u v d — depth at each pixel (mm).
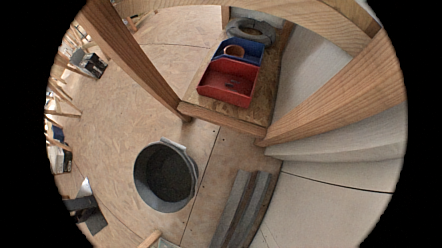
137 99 581
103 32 78
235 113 354
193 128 530
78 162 451
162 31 770
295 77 360
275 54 424
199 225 402
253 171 474
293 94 350
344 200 120
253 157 491
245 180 463
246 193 447
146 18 912
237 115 352
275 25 500
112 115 558
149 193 309
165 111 555
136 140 514
